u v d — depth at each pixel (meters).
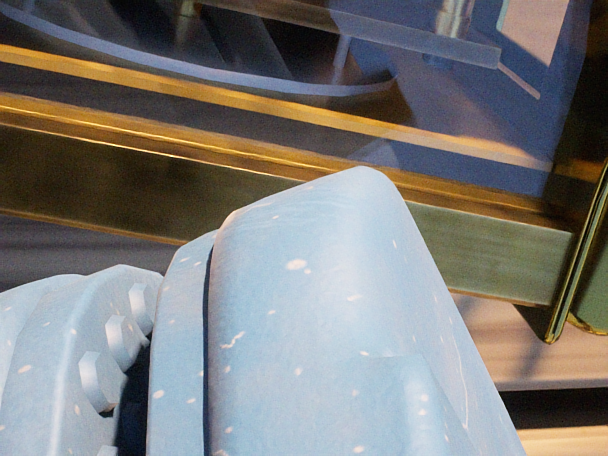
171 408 0.055
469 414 0.068
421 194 0.119
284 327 0.055
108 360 0.063
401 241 0.064
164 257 0.204
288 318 0.055
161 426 0.055
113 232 0.112
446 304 0.072
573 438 0.232
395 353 0.055
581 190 0.120
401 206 0.068
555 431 0.232
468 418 0.067
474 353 0.076
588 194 0.119
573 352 0.224
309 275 0.057
